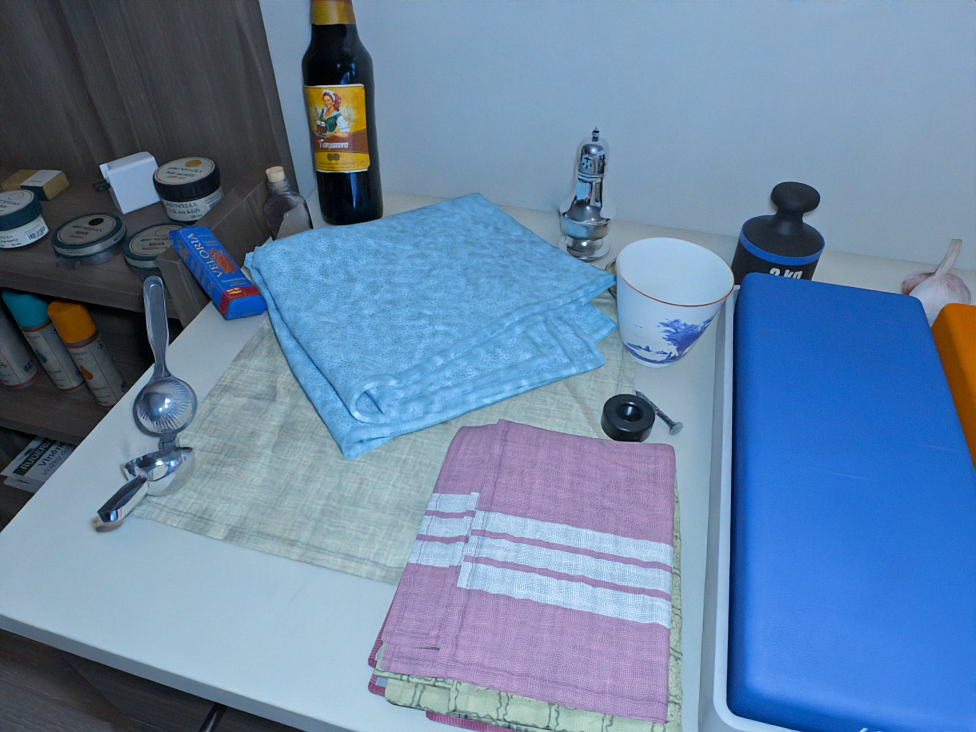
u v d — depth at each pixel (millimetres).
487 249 622
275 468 471
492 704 338
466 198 700
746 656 311
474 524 411
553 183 707
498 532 405
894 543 348
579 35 601
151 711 546
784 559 342
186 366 552
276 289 556
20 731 1175
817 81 572
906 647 307
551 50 616
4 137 839
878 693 292
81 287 677
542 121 664
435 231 638
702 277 530
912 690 293
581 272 615
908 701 289
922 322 481
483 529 407
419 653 362
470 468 451
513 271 599
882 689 293
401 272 590
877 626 315
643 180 677
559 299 576
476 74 650
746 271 601
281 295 552
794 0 536
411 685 356
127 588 406
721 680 321
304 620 390
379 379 470
